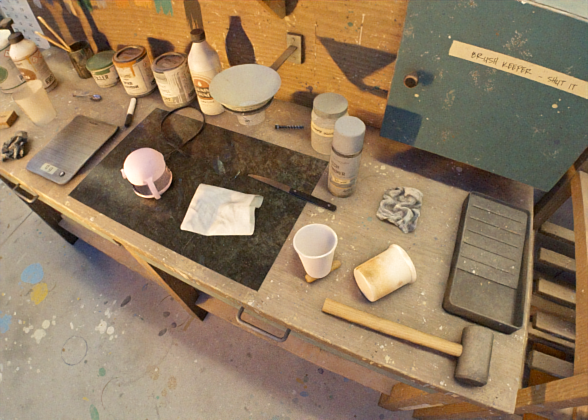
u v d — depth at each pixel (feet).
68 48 3.430
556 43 1.455
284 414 4.077
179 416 4.039
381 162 2.765
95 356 4.477
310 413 4.081
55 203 2.613
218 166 2.757
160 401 4.146
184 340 4.667
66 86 3.598
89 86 3.564
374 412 4.065
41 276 5.233
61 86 3.606
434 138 2.267
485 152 2.156
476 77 1.803
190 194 2.586
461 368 1.676
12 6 4.039
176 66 2.928
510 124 1.917
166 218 2.453
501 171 2.206
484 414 2.402
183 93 3.142
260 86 2.365
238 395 4.222
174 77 2.970
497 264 2.144
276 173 2.702
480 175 2.671
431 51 1.813
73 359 4.431
